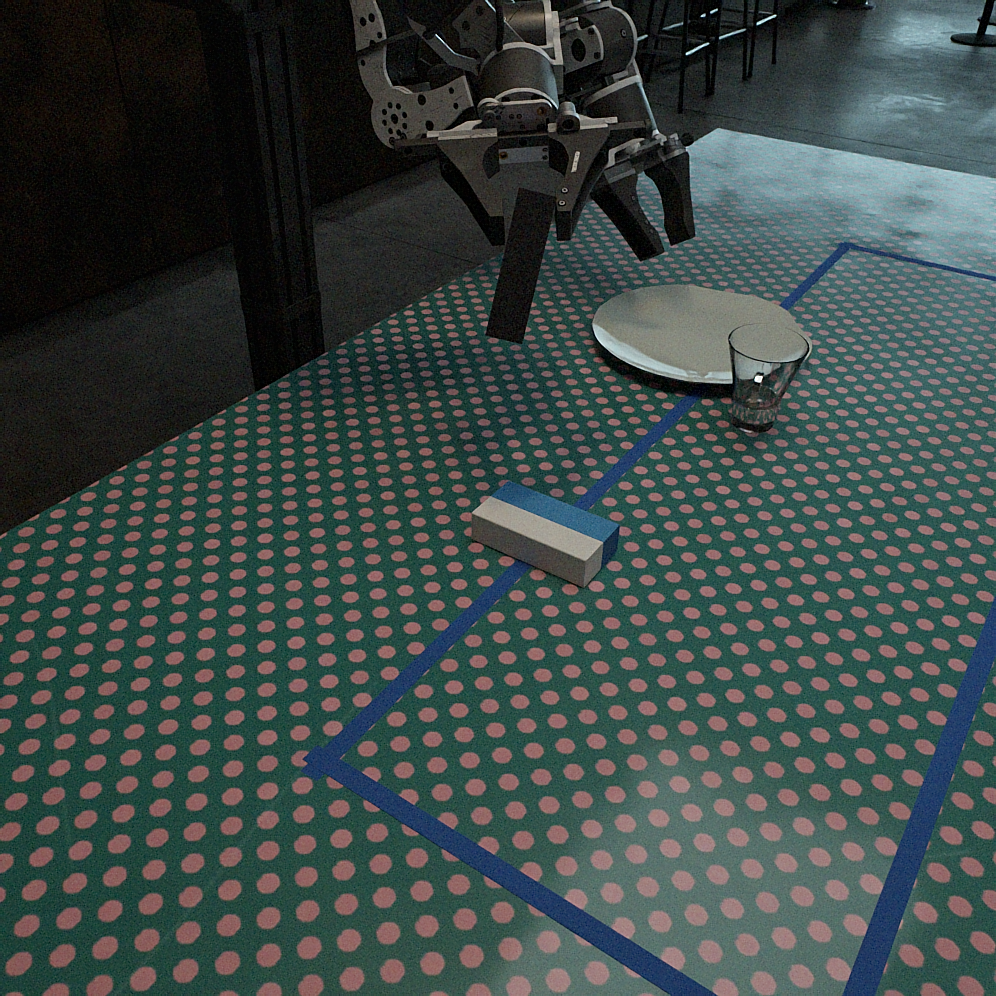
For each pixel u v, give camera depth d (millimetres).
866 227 1247
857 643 642
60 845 511
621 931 479
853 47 5797
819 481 791
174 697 593
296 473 785
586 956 468
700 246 1188
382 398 883
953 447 836
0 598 660
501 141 681
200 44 2890
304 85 3277
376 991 453
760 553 715
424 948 470
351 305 2884
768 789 548
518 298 635
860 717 592
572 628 648
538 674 614
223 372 2545
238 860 505
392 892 493
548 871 504
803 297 1075
